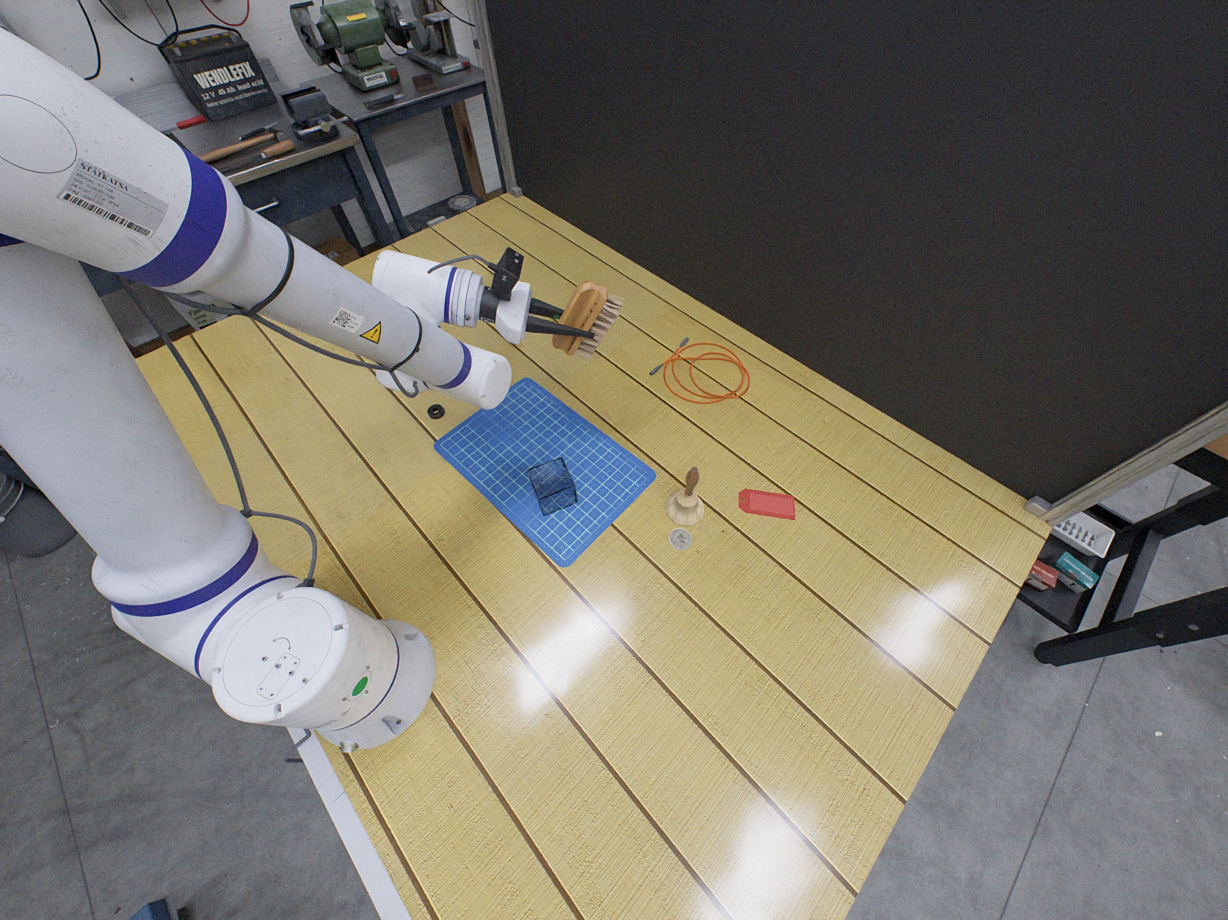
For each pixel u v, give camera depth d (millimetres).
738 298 1263
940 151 767
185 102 1721
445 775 732
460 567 922
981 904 1166
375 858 679
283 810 1270
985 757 1339
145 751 1346
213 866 1205
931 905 1165
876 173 852
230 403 1159
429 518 982
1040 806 1276
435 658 828
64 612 1567
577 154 1388
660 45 1006
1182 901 1169
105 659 1485
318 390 1184
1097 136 636
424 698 776
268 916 1153
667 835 691
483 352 800
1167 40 553
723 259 1223
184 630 592
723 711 782
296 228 2245
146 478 495
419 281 778
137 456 481
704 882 662
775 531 966
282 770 1321
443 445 1085
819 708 784
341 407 1152
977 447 1020
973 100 703
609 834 692
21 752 1344
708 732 765
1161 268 664
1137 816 1264
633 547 946
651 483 1031
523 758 745
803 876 666
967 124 724
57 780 1307
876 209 888
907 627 858
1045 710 1406
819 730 766
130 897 1172
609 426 1120
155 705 1412
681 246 1303
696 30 934
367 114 1734
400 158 2383
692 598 888
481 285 832
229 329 1312
